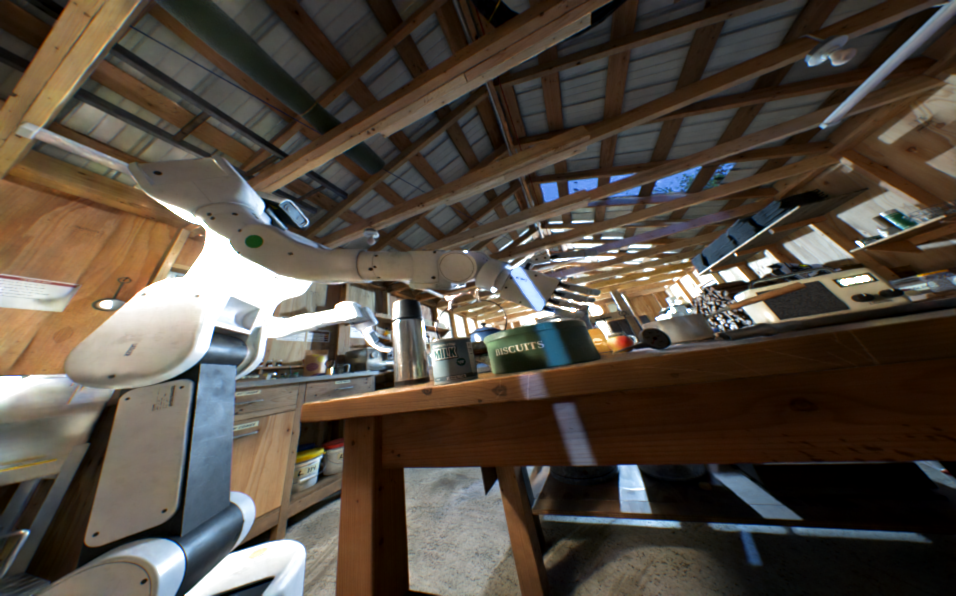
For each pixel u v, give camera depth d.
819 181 2.132
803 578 0.563
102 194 1.326
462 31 1.667
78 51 0.770
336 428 1.888
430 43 1.657
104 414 1.010
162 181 0.411
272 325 0.772
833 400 0.207
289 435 1.204
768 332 0.255
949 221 1.380
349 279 0.424
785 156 2.036
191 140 1.460
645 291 5.922
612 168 2.625
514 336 0.367
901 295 0.536
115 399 0.999
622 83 1.826
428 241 3.210
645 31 1.496
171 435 0.382
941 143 1.476
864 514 0.575
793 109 1.804
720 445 0.222
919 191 1.616
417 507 1.130
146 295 0.434
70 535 0.760
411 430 0.343
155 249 1.485
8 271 1.053
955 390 0.186
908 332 0.173
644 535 0.761
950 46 1.306
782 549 0.644
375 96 1.735
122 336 0.395
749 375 0.195
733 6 1.303
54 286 1.135
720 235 2.965
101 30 0.736
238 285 0.536
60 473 0.780
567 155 1.456
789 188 2.305
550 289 0.373
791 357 0.190
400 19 1.477
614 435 0.254
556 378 0.249
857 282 0.581
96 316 1.206
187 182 0.404
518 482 0.704
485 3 0.874
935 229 1.568
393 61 1.645
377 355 2.201
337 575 0.291
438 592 0.671
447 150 2.333
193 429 0.397
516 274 0.386
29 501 0.885
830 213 2.153
